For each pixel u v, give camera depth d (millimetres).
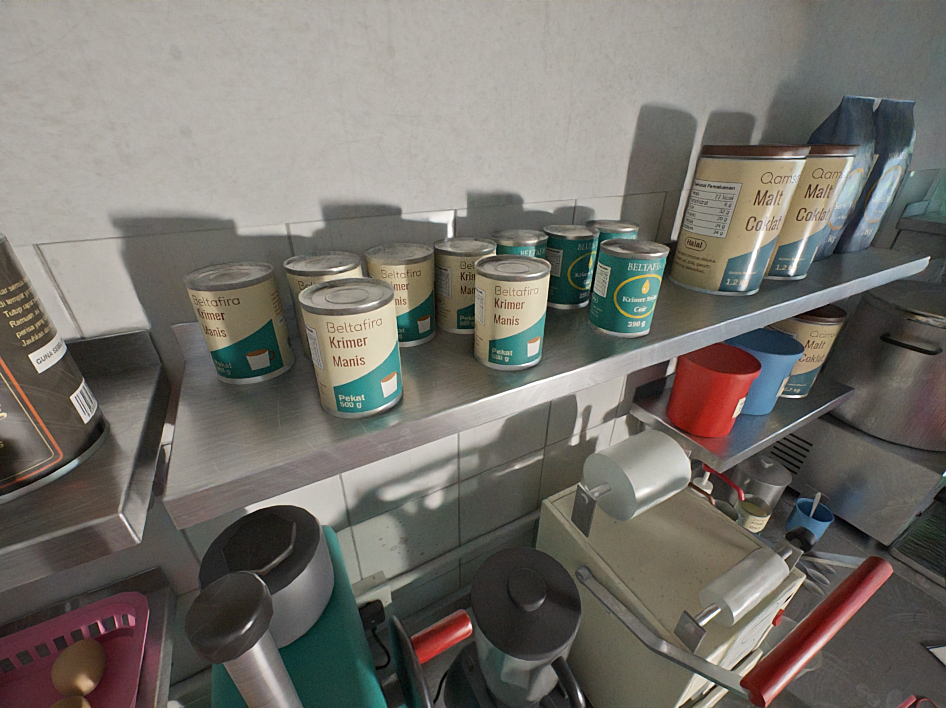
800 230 624
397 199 467
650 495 629
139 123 337
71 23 298
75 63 307
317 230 440
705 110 638
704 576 607
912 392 947
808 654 437
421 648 338
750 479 1097
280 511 374
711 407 763
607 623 640
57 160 324
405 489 681
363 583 719
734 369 735
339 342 302
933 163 1143
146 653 464
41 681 437
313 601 342
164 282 394
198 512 277
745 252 566
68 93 312
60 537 241
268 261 430
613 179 608
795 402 904
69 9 294
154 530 498
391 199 463
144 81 328
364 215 457
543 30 464
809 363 875
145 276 384
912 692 773
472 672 655
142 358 408
